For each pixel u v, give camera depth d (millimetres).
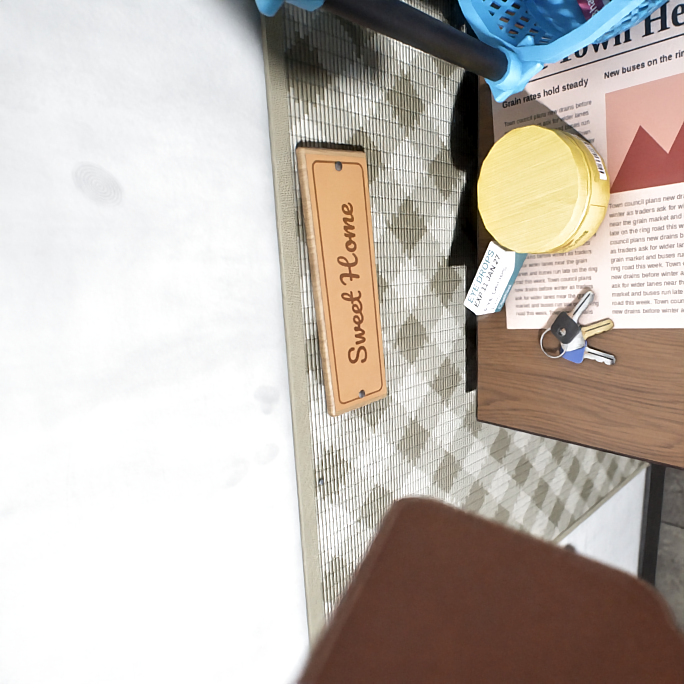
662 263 419
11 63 268
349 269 430
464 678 92
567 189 395
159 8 315
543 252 437
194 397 365
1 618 298
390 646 92
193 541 379
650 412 448
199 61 337
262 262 390
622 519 1086
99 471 326
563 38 356
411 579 111
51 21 278
